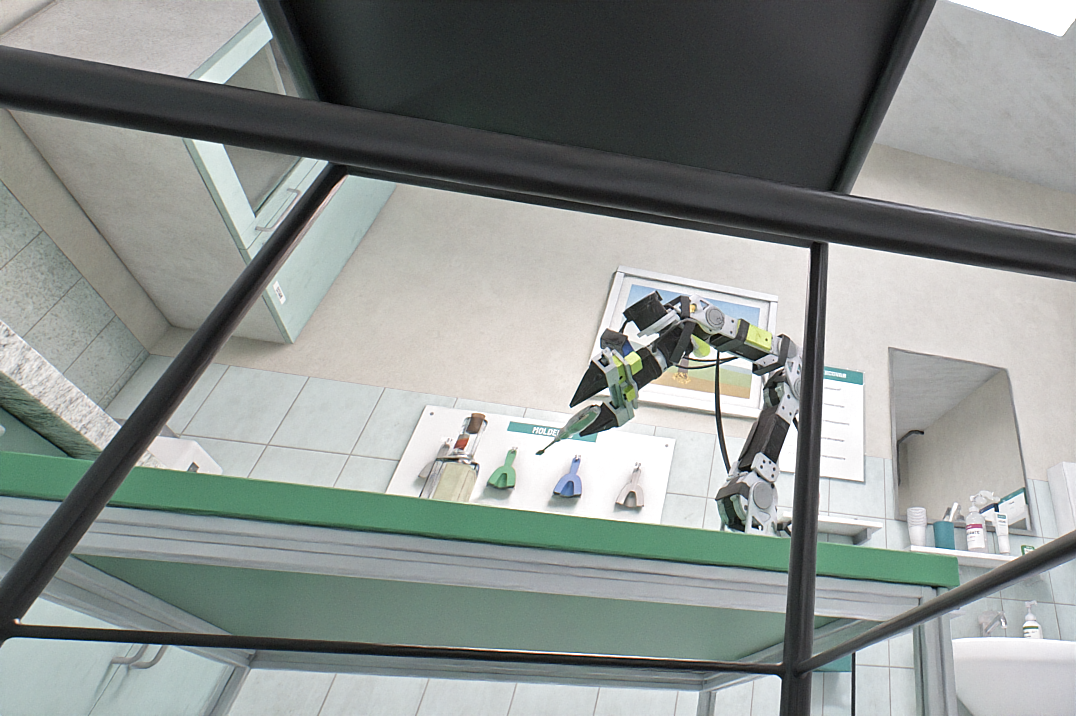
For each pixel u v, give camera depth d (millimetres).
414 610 911
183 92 53
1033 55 3069
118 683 1127
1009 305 3063
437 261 2315
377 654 321
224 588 818
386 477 1853
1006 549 2217
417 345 2113
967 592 190
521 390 2127
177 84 53
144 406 361
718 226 540
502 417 2034
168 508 555
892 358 2644
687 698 1750
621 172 58
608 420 1132
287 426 1856
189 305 1820
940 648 694
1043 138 3467
